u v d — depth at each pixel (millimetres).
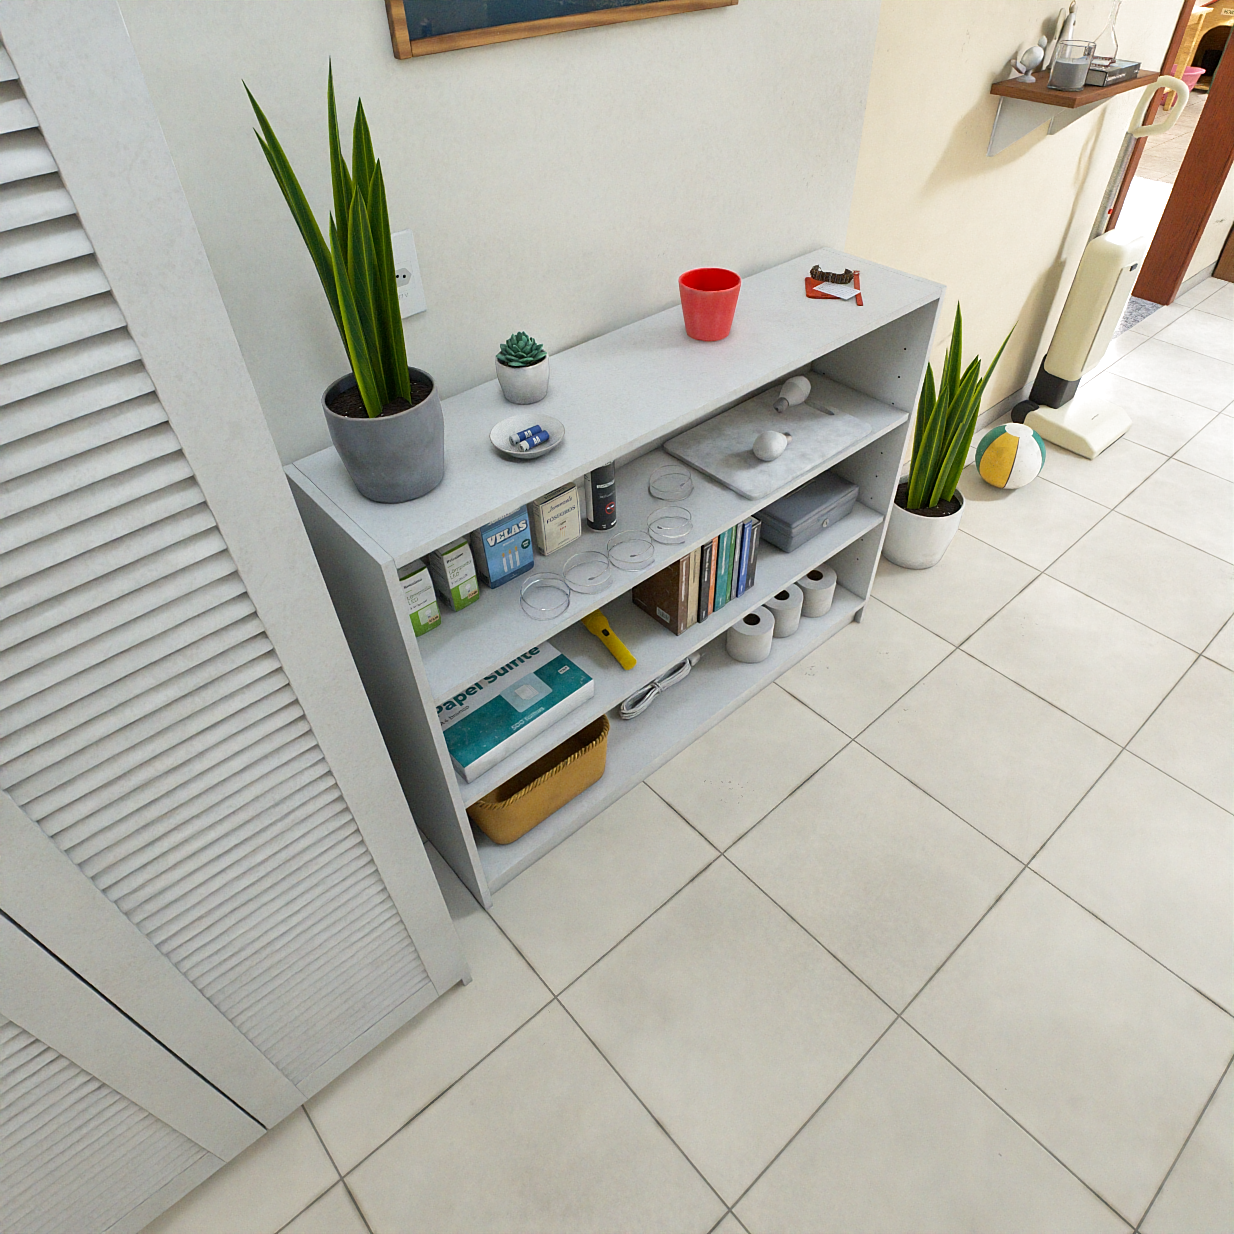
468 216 1176
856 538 1911
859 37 1505
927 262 2082
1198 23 5910
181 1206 1276
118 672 711
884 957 1544
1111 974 1504
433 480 1096
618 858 1714
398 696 1286
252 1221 1261
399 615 1061
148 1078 1018
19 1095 887
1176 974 1498
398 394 1048
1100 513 2527
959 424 2062
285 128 958
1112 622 2178
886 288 1565
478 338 1298
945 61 1709
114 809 784
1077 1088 1366
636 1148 1326
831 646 2143
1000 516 2528
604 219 1340
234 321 1035
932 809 1777
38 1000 834
